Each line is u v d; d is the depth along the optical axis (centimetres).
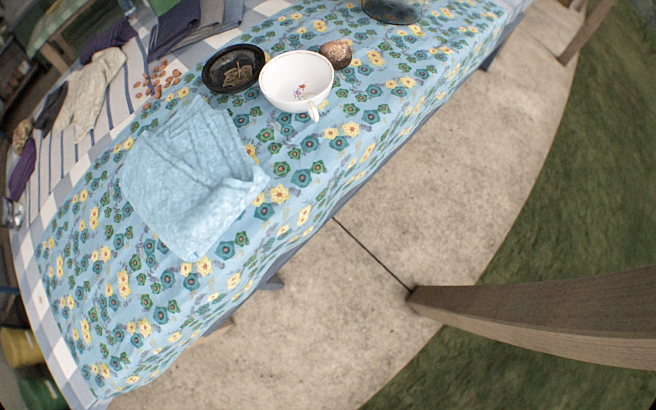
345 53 33.8
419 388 83.8
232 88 30.9
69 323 24.8
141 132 34.2
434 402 83.5
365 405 82.6
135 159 30.0
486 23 41.4
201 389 84.3
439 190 109.1
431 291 78.4
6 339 52.9
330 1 42.6
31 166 33.7
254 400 83.6
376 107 33.9
